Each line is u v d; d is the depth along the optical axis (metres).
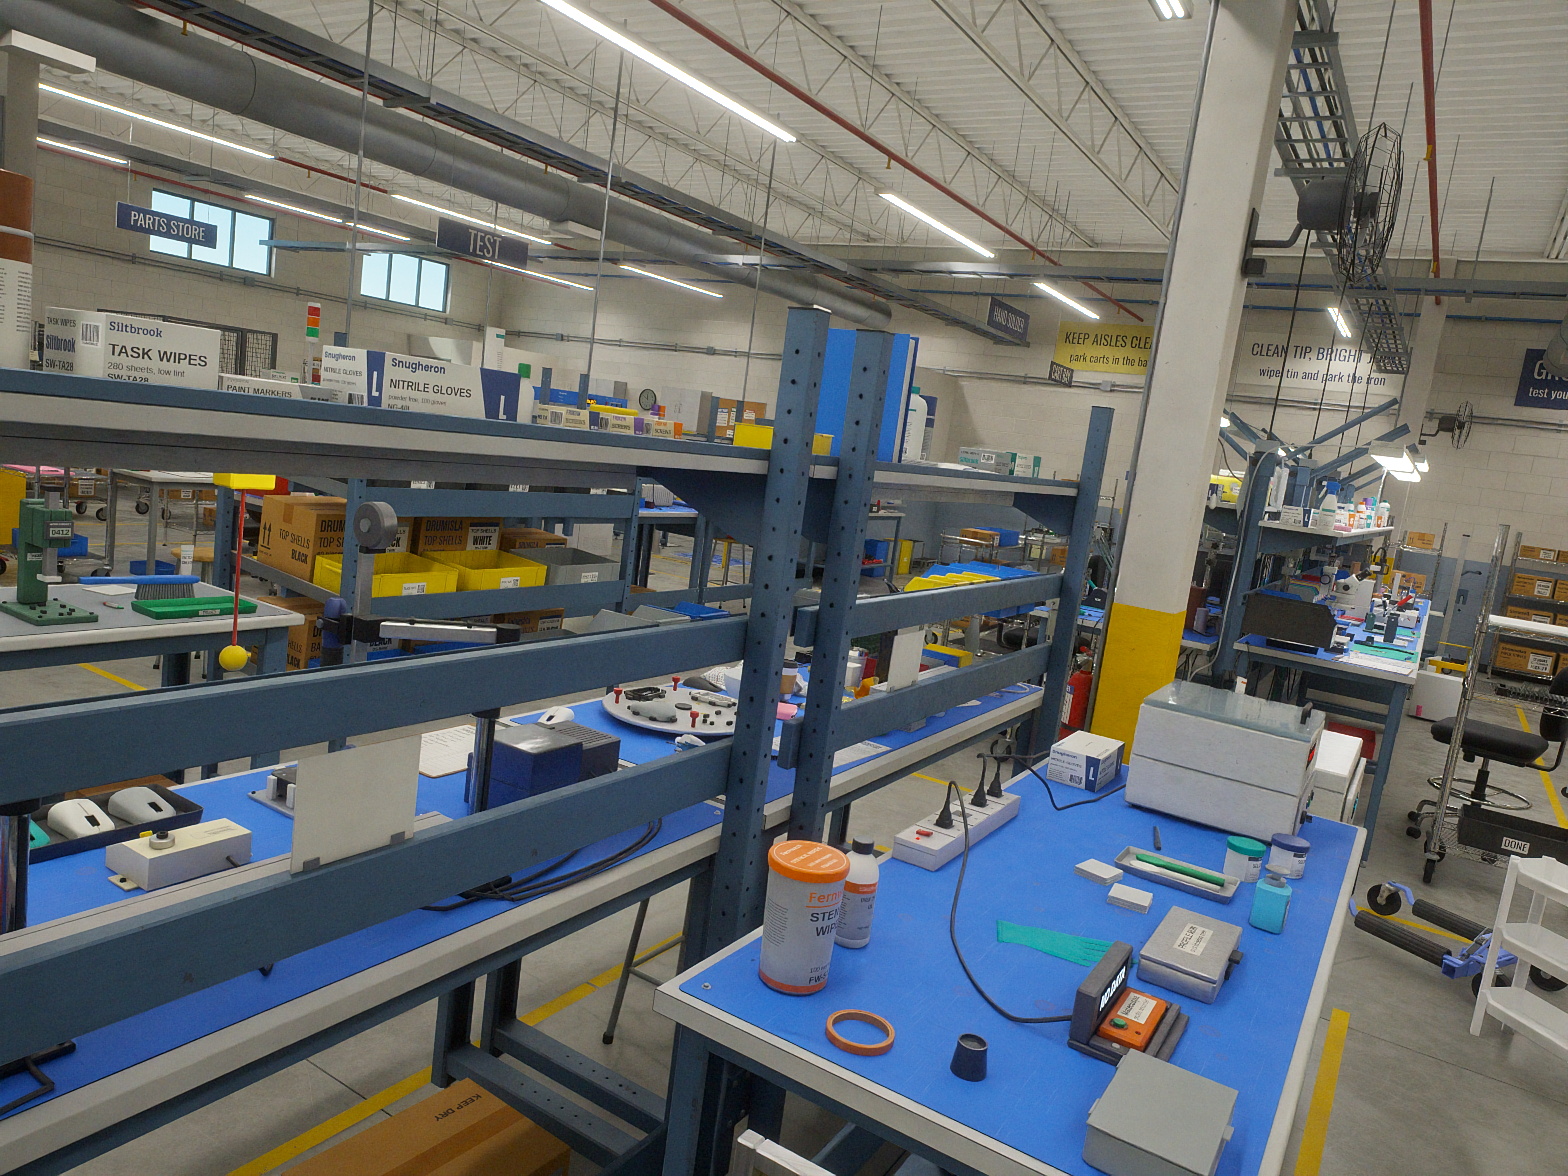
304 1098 2.424
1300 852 2.188
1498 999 3.469
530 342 19.406
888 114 9.708
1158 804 2.486
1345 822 2.716
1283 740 2.339
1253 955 1.808
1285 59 3.395
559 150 6.768
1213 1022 1.562
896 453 2.380
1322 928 1.962
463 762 2.154
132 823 1.675
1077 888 1.998
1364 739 7.080
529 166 9.322
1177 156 9.906
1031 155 10.426
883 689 2.558
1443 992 3.745
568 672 1.532
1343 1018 3.455
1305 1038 1.555
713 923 1.983
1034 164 10.806
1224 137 3.372
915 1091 1.297
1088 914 1.887
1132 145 9.730
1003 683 3.173
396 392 1.366
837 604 2.098
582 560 4.629
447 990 1.497
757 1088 2.256
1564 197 9.360
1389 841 5.391
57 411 0.916
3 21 5.980
